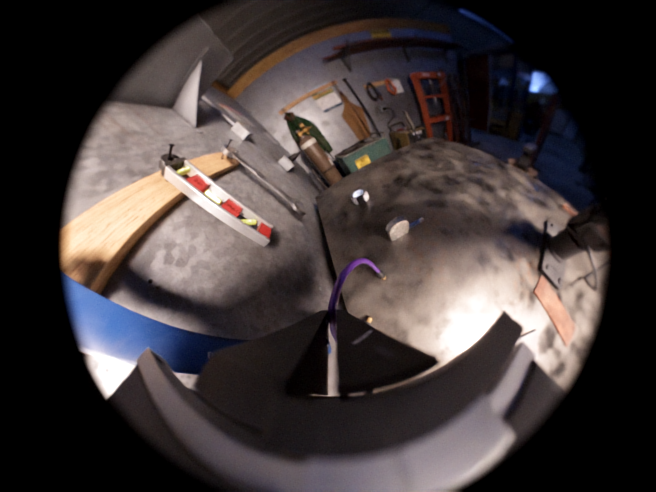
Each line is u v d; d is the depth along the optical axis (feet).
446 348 0.292
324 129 3.414
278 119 2.517
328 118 3.003
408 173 1.037
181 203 0.221
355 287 0.815
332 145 4.118
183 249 0.216
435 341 0.357
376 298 0.696
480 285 0.320
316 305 0.860
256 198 0.846
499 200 0.299
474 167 0.509
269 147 1.877
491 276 0.280
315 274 1.114
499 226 0.294
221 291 0.326
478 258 0.382
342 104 2.489
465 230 0.498
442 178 0.750
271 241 0.805
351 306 0.758
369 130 3.614
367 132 3.594
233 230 0.524
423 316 0.478
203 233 0.332
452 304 0.401
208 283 0.285
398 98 2.025
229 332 0.258
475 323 0.250
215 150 0.455
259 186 0.958
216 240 0.397
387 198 1.040
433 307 0.467
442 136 3.378
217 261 0.367
